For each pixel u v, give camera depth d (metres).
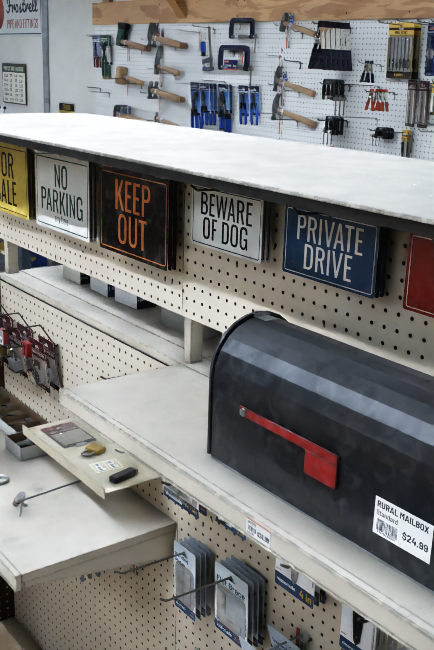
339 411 1.105
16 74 7.549
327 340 1.223
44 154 2.012
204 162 1.372
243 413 1.244
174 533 1.872
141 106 5.986
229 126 5.202
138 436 1.407
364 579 1.038
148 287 1.811
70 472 2.068
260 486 1.251
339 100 4.275
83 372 2.109
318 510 1.156
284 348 1.223
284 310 1.474
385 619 0.995
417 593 1.014
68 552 1.734
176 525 1.867
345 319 1.359
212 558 1.773
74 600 2.362
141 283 1.831
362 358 1.155
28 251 6.595
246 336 1.282
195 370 1.720
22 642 2.639
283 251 1.392
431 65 3.977
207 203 1.535
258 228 1.433
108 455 1.951
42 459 2.129
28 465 2.095
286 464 1.196
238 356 1.267
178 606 1.812
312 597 1.468
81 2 6.516
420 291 1.178
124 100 6.148
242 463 1.278
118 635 2.177
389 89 4.219
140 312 2.094
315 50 4.295
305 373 1.169
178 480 1.312
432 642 0.941
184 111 5.594
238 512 1.198
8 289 2.399
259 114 4.996
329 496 1.134
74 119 2.197
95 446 1.962
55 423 2.111
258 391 1.224
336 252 1.296
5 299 2.426
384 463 1.044
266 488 1.240
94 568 1.763
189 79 5.500
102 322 2.009
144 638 2.067
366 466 1.070
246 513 1.181
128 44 5.861
